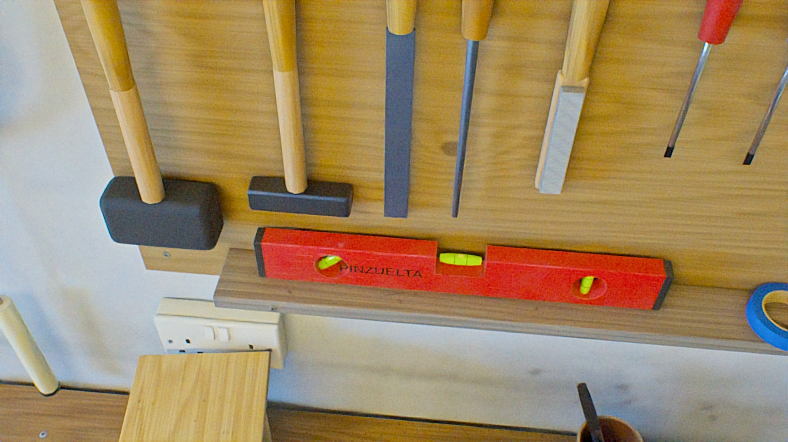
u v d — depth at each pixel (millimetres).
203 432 777
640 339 708
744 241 695
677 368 887
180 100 633
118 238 693
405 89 583
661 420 970
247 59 597
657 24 543
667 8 534
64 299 894
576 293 719
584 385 823
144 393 807
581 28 523
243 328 841
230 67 604
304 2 556
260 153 669
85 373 1018
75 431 973
